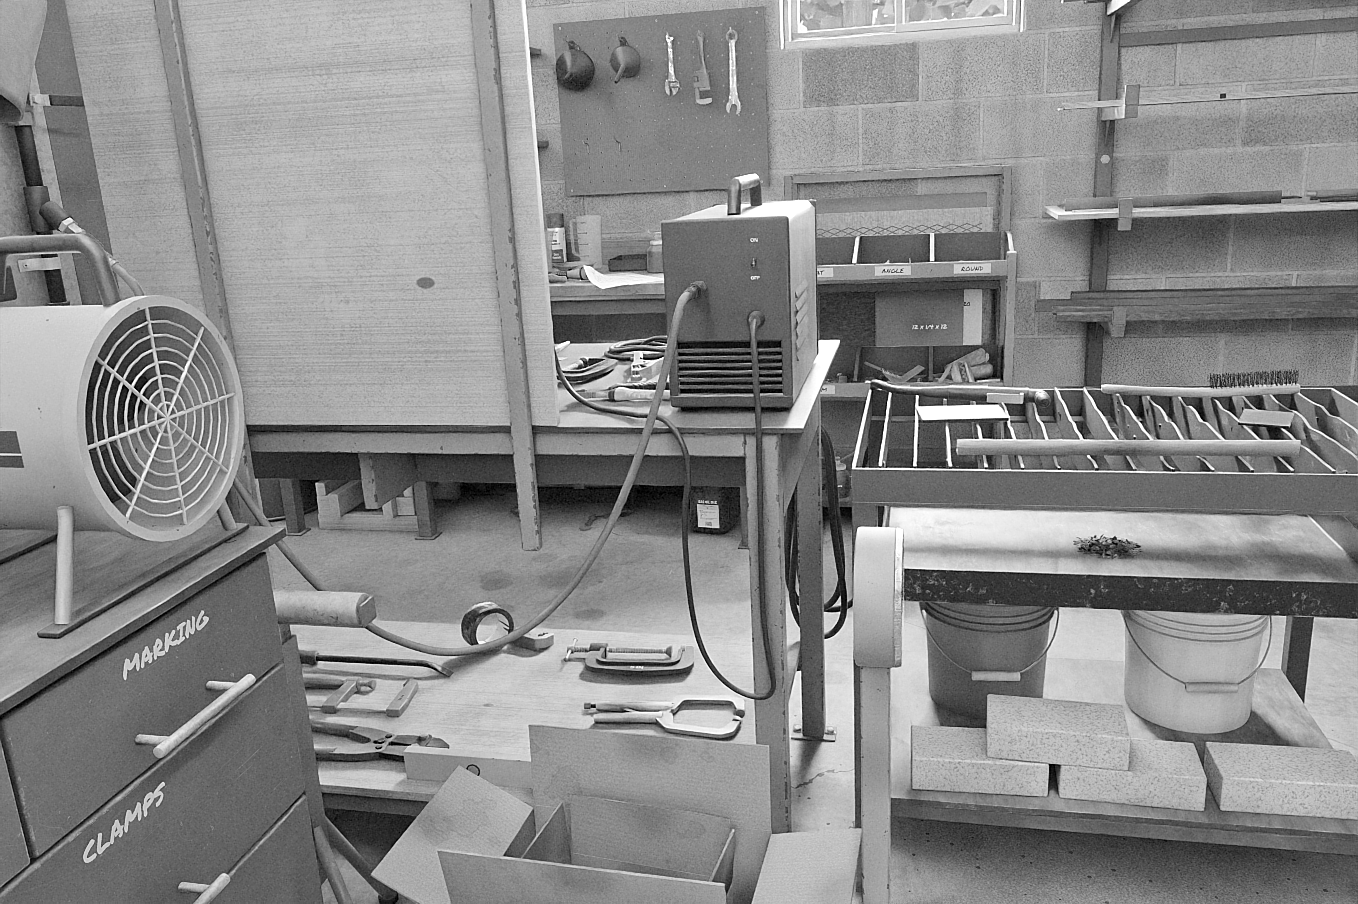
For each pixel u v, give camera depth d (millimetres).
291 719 1309
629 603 3249
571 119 3944
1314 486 1590
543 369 1654
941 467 3876
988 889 1937
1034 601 1750
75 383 964
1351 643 2764
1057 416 2133
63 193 1581
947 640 2108
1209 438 1845
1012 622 2043
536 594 3353
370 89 1593
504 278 1606
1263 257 3597
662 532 3838
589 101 3912
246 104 1642
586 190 4003
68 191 1590
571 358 2232
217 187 1689
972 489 1702
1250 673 2010
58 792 956
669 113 3862
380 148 1614
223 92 1644
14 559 1211
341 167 1636
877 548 1420
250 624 1228
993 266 3318
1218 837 1774
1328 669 2640
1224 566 1862
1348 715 2434
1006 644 2057
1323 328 3616
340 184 1644
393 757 2033
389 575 3573
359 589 3469
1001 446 1748
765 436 1616
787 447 1736
